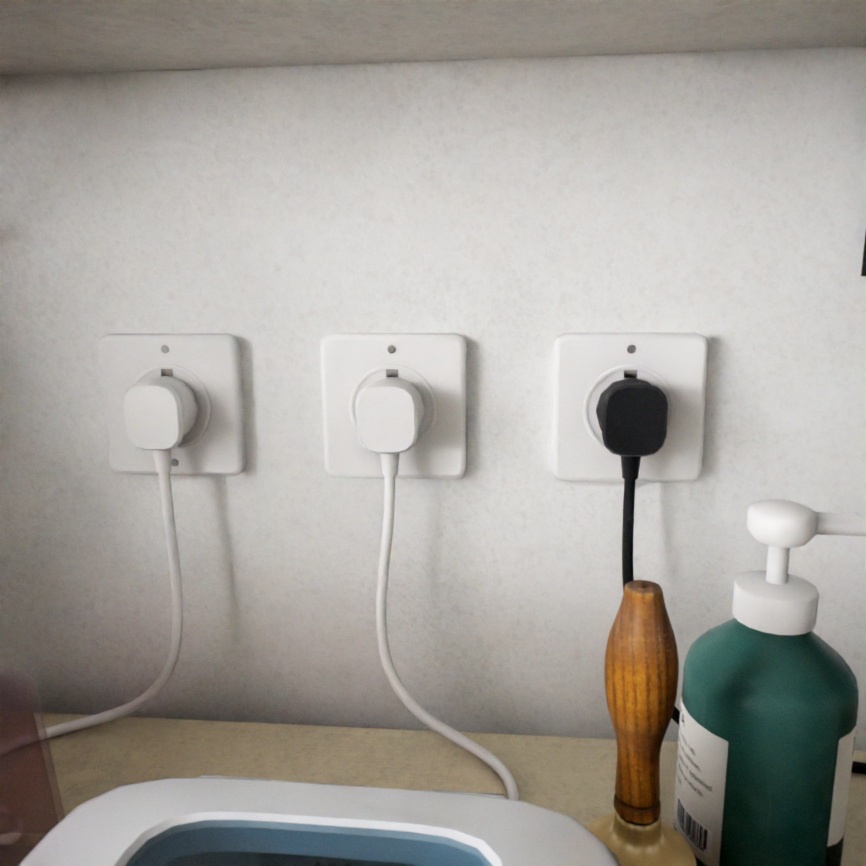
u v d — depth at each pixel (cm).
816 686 30.2
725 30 35.5
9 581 49.7
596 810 39.6
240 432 45.3
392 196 42.4
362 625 48.0
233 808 23.9
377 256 43.2
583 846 22.6
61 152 43.6
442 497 45.8
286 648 48.8
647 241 41.7
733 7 32.2
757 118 39.9
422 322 43.7
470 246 42.6
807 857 31.0
